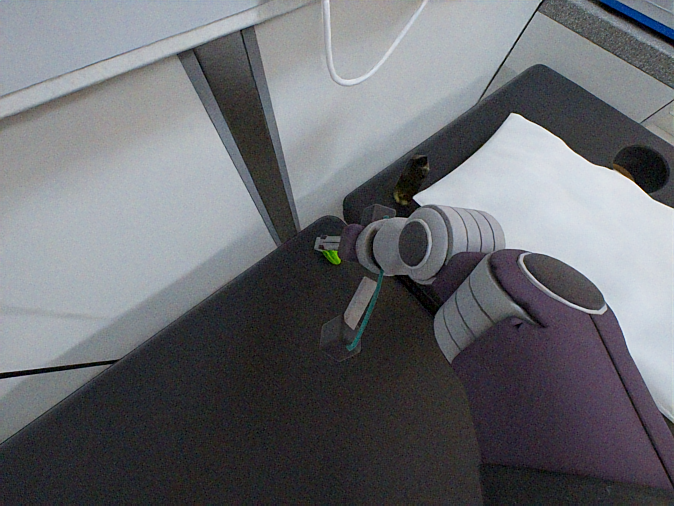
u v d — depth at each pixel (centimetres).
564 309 6.8
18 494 26.6
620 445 5.0
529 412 6.1
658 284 29.4
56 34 13.2
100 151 22.6
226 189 36.8
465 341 8.9
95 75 15.4
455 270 10.3
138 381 31.1
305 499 28.2
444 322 10.0
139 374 31.4
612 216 32.9
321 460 29.6
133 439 29.0
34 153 19.7
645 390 5.9
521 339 6.8
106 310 38.8
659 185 49.8
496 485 6.3
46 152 20.2
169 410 30.3
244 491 28.0
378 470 29.5
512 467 6.0
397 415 31.7
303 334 34.5
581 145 50.6
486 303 8.1
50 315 32.3
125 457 28.3
